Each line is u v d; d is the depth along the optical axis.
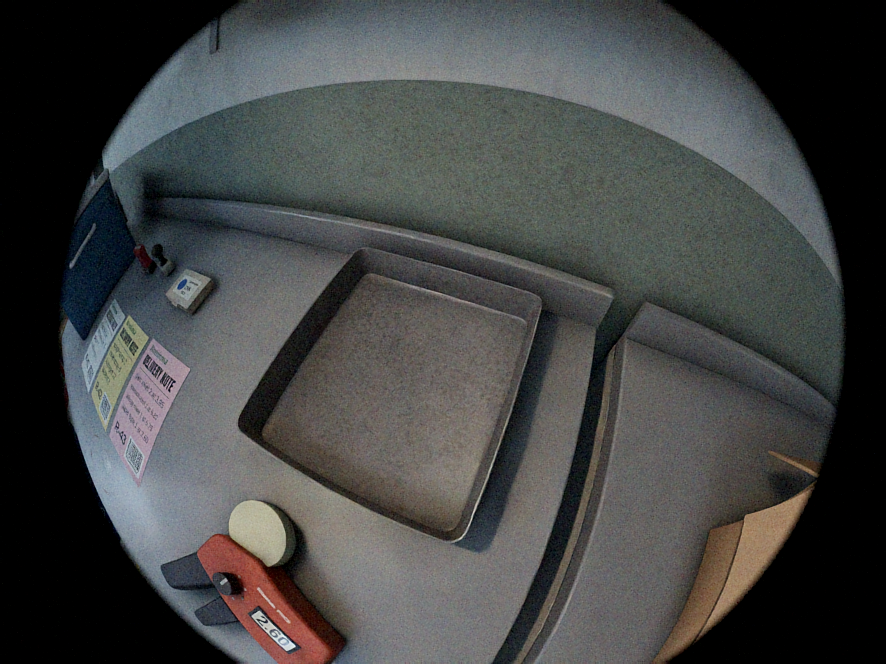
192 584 0.148
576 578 0.222
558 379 0.346
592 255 0.342
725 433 0.294
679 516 0.244
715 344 0.313
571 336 0.379
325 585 0.213
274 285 0.422
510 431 0.312
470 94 0.246
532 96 0.228
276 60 0.242
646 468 0.282
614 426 0.316
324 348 0.360
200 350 0.355
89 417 0.248
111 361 0.326
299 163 0.380
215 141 0.377
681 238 0.271
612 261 0.336
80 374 0.292
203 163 0.430
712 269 0.275
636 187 0.256
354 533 0.249
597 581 0.216
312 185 0.408
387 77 0.252
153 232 0.554
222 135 0.363
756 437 0.283
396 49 0.221
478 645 0.183
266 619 0.148
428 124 0.287
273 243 0.479
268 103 0.301
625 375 0.348
